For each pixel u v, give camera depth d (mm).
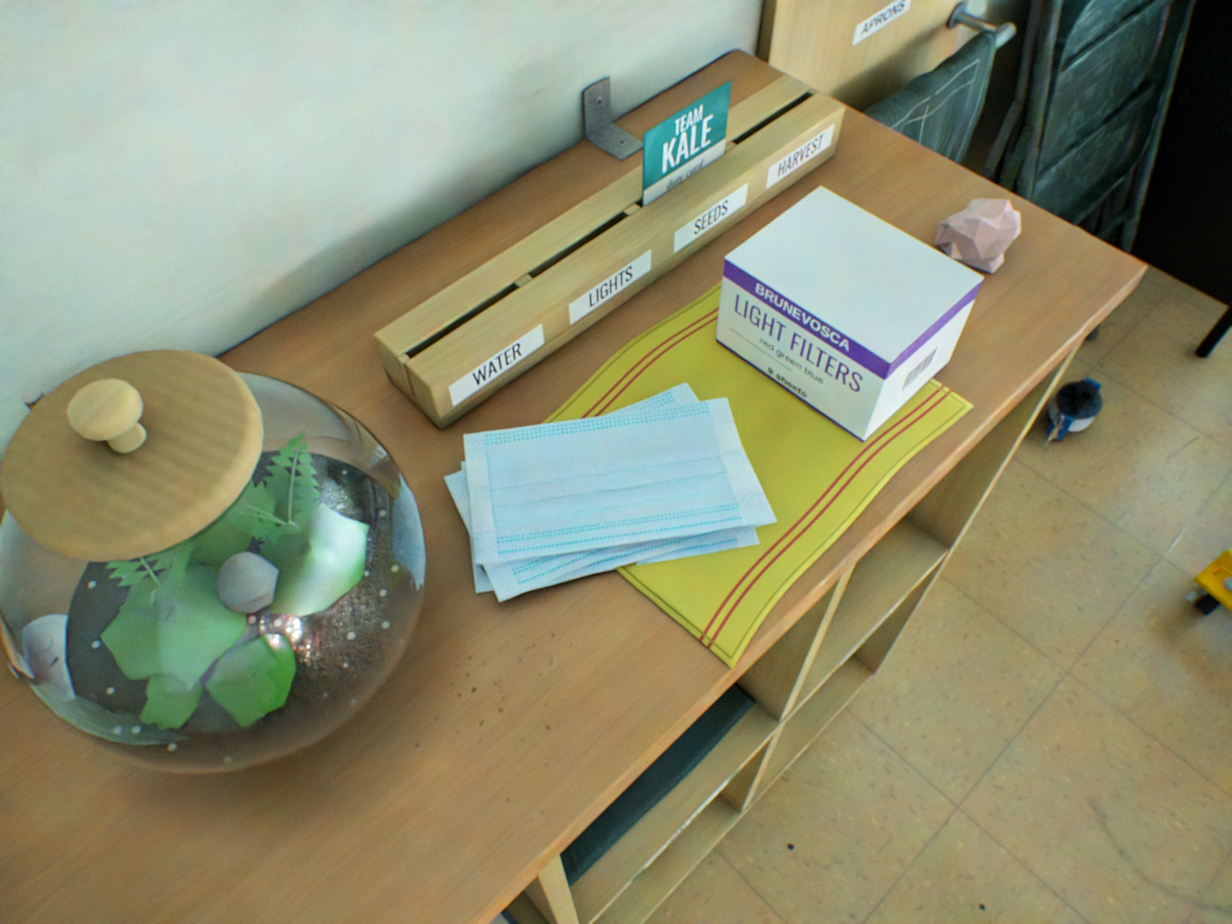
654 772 901
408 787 479
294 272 659
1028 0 1270
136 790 481
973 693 1445
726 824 1237
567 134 773
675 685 507
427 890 450
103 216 535
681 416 592
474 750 489
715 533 554
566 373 638
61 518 340
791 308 565
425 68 631
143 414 367
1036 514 1628
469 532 551
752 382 628
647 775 900
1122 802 1346
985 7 1188
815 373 585
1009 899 1275
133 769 487
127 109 508
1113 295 669
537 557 542
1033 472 1679
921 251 580
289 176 607
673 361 640
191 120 537
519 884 458
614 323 664
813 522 563
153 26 491
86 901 451
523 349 619
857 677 1351
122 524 338
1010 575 1561
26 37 453
